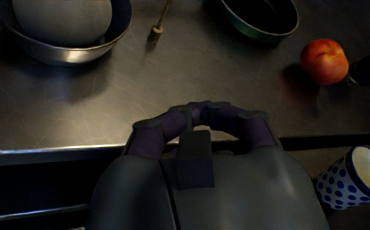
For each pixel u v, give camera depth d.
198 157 0.123
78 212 0.993
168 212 0.121
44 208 0.688
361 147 0.488
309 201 0.140
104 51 0.460
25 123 0.409
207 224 0.115
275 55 0.679
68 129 0.426
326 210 0.518
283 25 0.730
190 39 0.606
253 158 0.152
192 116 0.263
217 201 0.121
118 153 0.456
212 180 0.125
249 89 0.596
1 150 0.382
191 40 0.606
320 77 0.628
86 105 0.454
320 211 0.140
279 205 0.135
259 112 0.230
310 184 0.150
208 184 0.125
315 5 0.857
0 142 0.386
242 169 0.142
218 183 0.128
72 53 0.420
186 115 0.258
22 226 0.919
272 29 0.716
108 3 0.453
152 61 0.543
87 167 0.767
